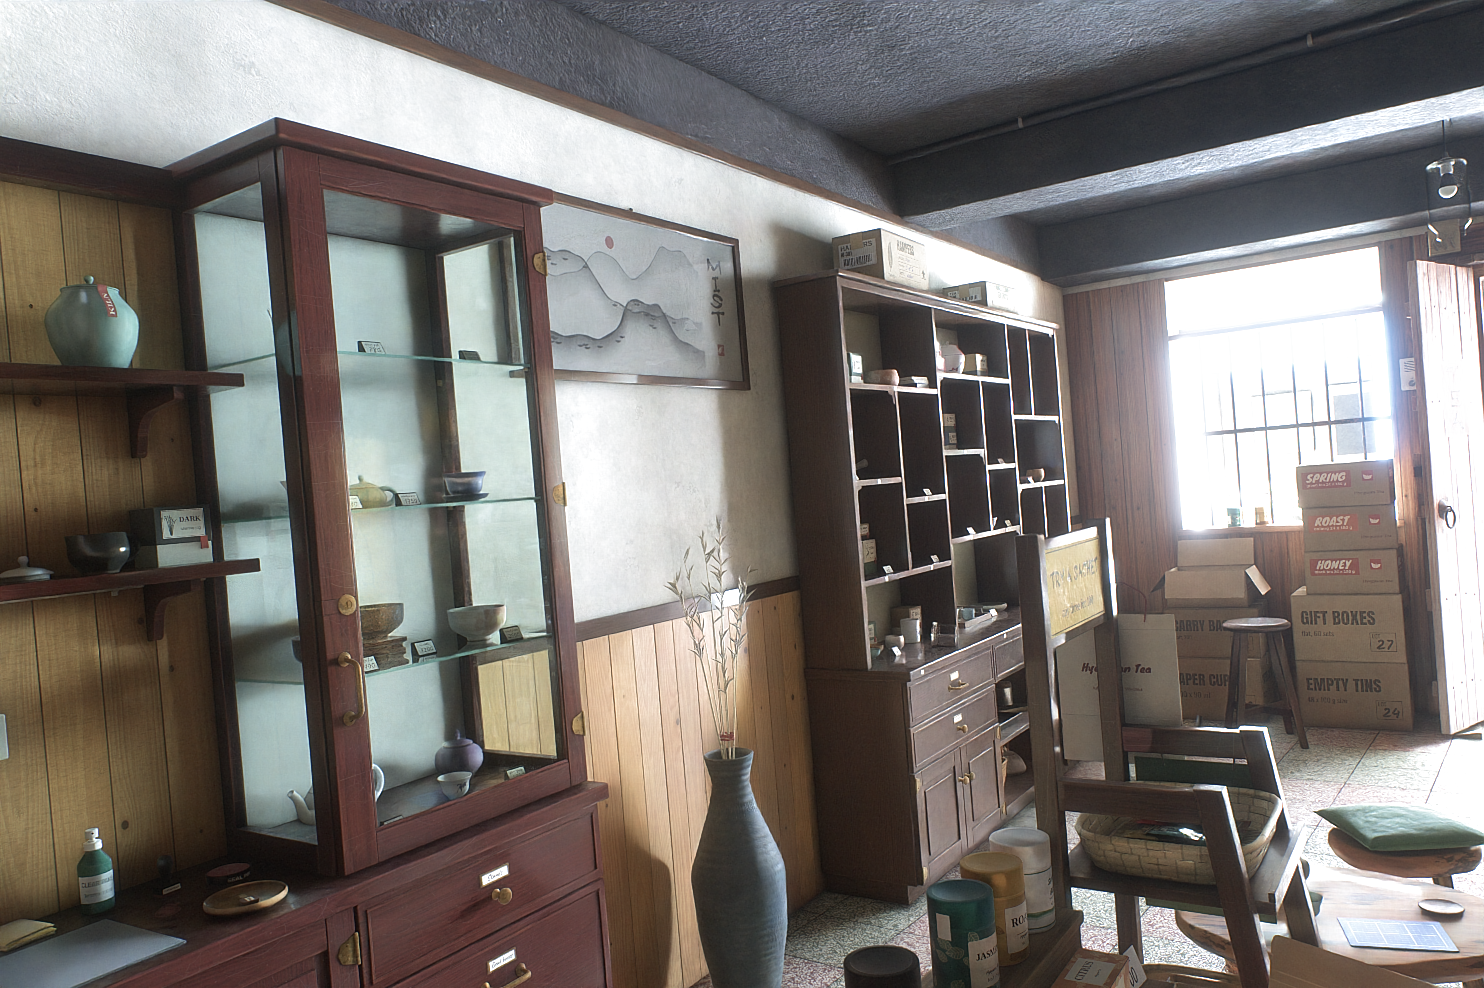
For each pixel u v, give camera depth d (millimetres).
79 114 1869
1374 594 5203
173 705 1911
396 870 1819
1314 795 4330
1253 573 5687
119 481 1858
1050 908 1279
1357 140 4845
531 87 2777
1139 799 1359
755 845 2915
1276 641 5075
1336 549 5298
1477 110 3691
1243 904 1294
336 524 1814
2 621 1699
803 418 3667
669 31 3124
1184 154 3945
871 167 4398
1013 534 4897
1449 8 3421
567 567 2266
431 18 2528
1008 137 4300
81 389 1732
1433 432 4944
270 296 1810
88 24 1890
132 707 1853
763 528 3579
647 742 3005
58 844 1745
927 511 4260
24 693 1718
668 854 3051
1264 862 1432
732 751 3057
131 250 1899
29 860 1710
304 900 1700
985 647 4013
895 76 3618
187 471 1957
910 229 4655
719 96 3510
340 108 2310
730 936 2882
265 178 1799
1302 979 920
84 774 1784
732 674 3361
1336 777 4539
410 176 1987
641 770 2976
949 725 3758
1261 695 5522
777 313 3734
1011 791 4406
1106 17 3276
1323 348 5787
